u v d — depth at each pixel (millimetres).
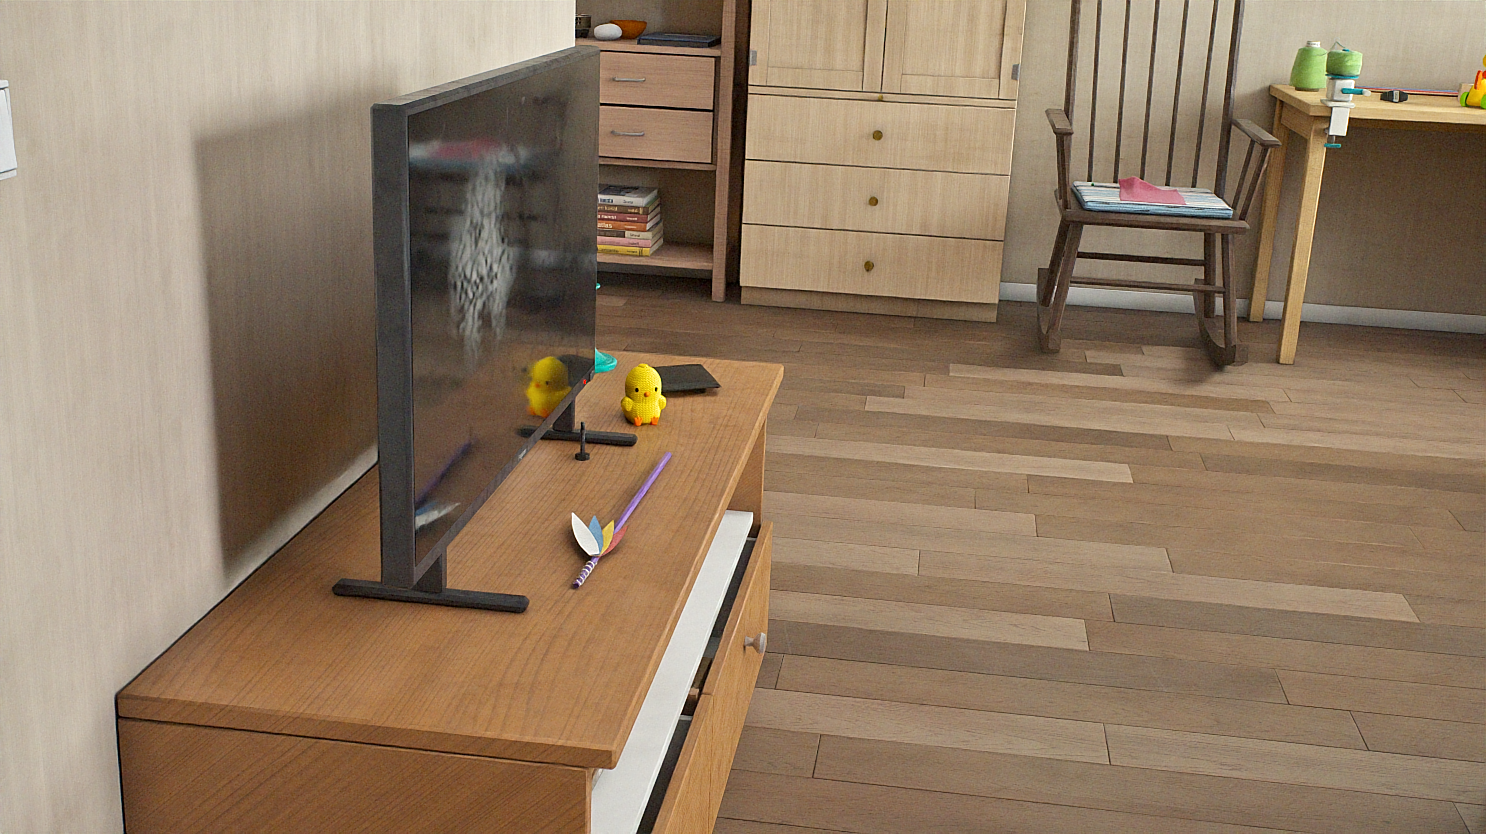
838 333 4769
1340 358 4737
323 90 1672
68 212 1209
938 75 4748
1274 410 4179
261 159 1536
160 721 1339
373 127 1310
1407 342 4966
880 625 2786
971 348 4665
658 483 1888
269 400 1599
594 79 1966
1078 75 5073
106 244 1267
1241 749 2414
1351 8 4908
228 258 1483
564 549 1679
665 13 5196
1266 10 4943
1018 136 5151
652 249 5188
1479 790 2329
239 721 1325
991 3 4670
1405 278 5110
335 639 1451
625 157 5013
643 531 1738
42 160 1169
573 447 2002
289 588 1554
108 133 1257
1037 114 5124
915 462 3645
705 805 1932
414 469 1400
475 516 1760
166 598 1416
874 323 4910
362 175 1801
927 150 4808
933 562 3073
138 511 1353
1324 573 3107
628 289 5212
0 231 1125
